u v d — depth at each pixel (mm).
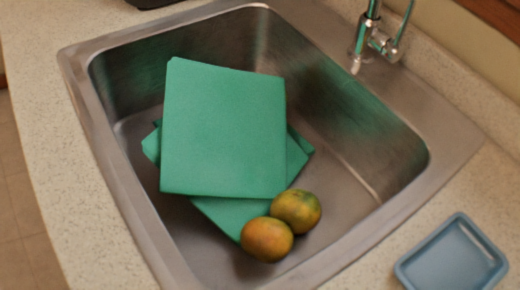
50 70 634
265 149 637
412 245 376
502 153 468
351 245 387
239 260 531
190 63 676
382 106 581
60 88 601
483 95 502
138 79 747
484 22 498
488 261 336
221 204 579
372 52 643
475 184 433
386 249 377
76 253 378
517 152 449
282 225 512
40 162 482
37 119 545
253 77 702
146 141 589
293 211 531
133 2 772
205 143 612
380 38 605
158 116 780
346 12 747
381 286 338
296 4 800
